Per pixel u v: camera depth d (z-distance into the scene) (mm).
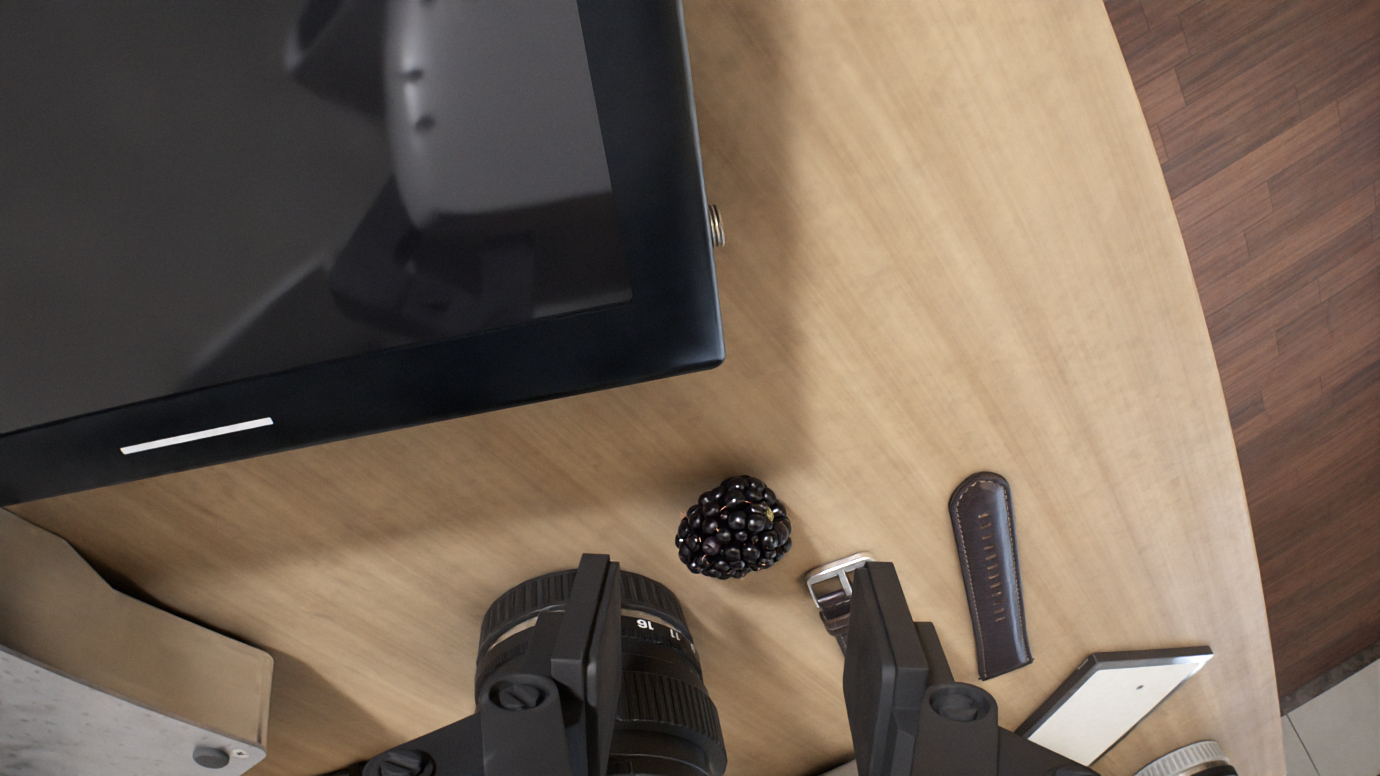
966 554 267
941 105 170
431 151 127
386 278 140
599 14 118
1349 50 1074
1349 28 1050
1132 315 216
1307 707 2542
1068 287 206
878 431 227
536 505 224
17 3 99
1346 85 1113
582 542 236
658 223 141
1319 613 2258
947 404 225
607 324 152
